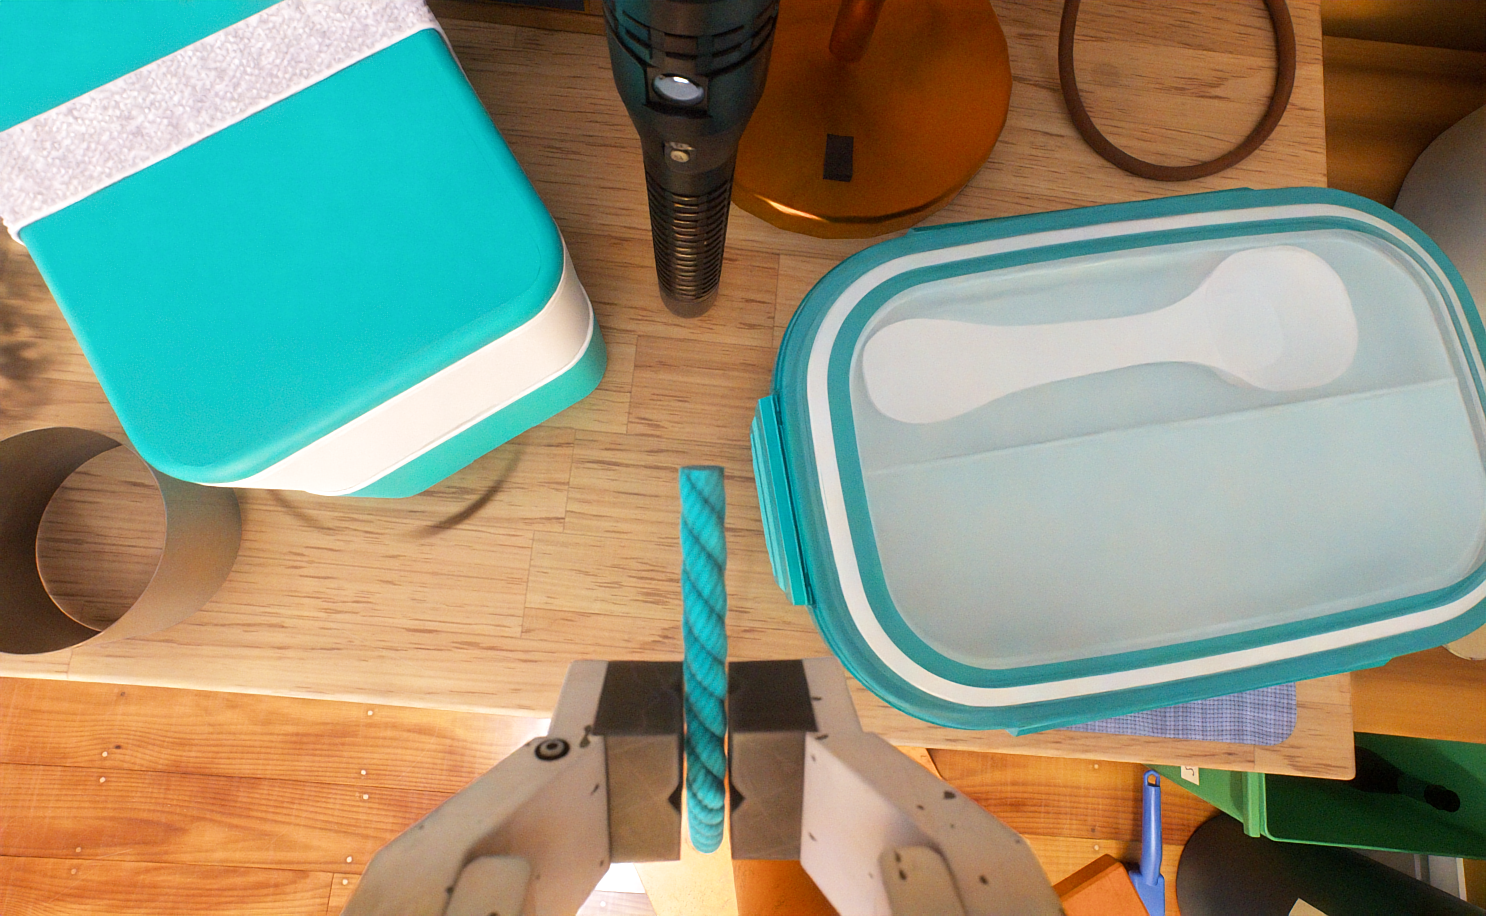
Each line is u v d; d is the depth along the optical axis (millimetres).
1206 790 953
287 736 1042
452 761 1051
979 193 316
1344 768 287
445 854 60
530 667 274
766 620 282
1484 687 367
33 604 258
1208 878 1026
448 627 274
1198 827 1101
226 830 1019
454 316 173
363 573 275
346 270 173
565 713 81
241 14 182
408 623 274
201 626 269
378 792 1038
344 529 278
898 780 70
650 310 298
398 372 171
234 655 268
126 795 1018
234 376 168
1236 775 904
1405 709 362
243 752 1036
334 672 269
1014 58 327
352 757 1043
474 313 173
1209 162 319
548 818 70
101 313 168
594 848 78
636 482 287
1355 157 410
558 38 315
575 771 73
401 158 178
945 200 301
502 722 1064
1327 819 932
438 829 63
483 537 280
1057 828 1088
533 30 315
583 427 289
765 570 285
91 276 169
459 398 205
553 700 273
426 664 272
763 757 79
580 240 301
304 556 275
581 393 280
